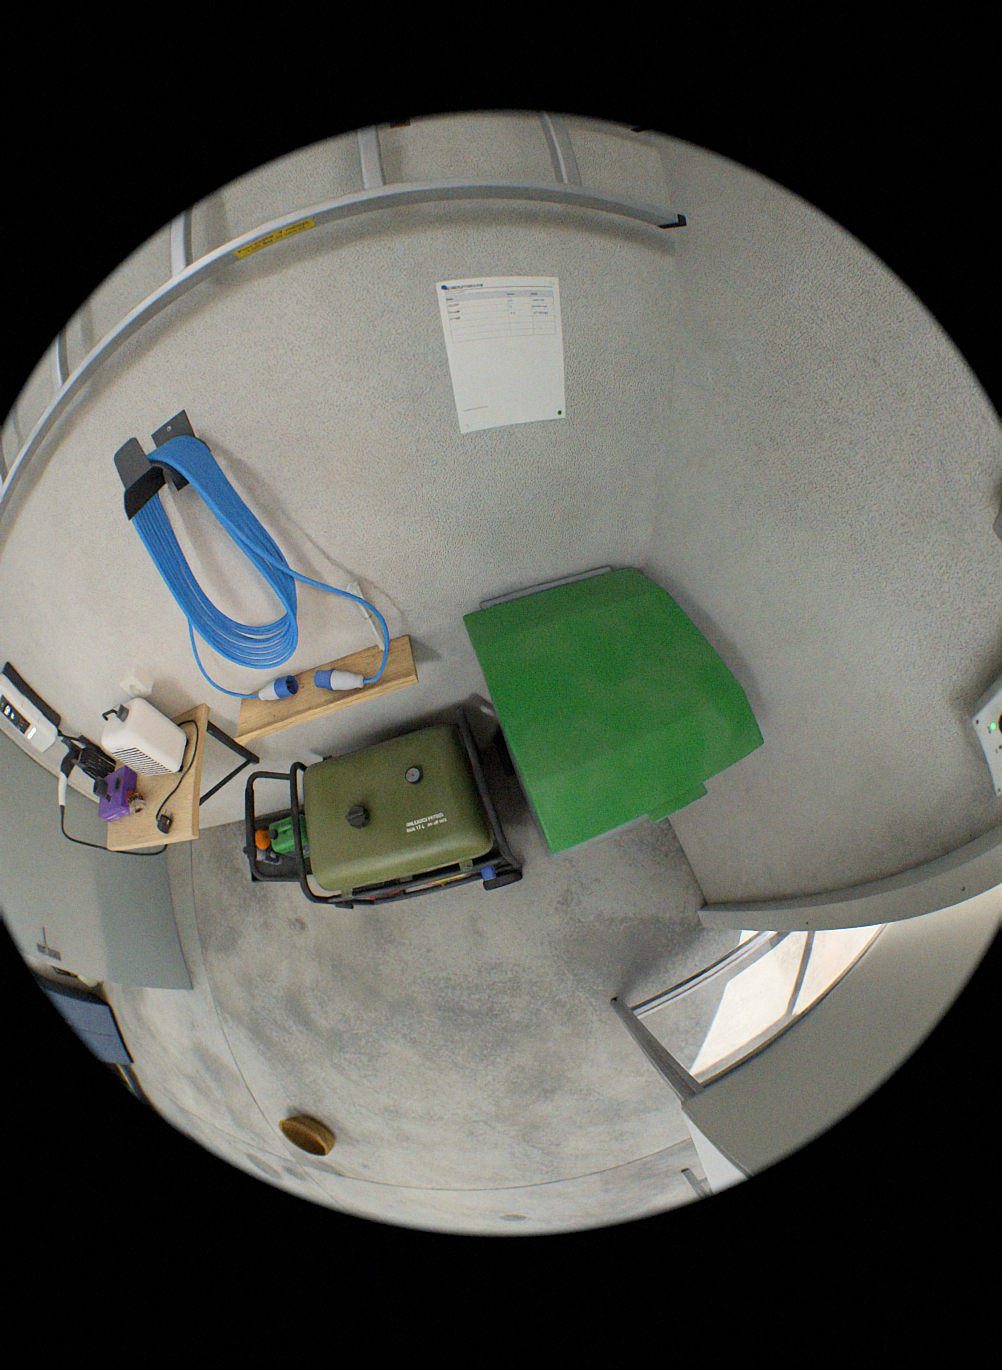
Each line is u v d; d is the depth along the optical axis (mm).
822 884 468
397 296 300
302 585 661
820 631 444
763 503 475
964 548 111
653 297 354
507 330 396
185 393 262
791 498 408
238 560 551
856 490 273
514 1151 396
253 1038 683
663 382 522
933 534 162
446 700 1167
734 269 191
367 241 193
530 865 1247
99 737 637
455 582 808
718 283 245
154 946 723
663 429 620
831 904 386
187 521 434
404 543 682
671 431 616
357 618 787
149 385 201
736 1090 149
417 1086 663
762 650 611
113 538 347
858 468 251
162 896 1016
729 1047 600
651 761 541
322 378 372
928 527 167
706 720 563
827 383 216
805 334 188
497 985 969
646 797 522
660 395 548
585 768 539
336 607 740
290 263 174
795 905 517
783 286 145
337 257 201
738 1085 159
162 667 625
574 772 538
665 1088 548
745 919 715
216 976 865
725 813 872
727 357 361
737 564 608
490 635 722
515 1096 633
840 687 421
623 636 681
